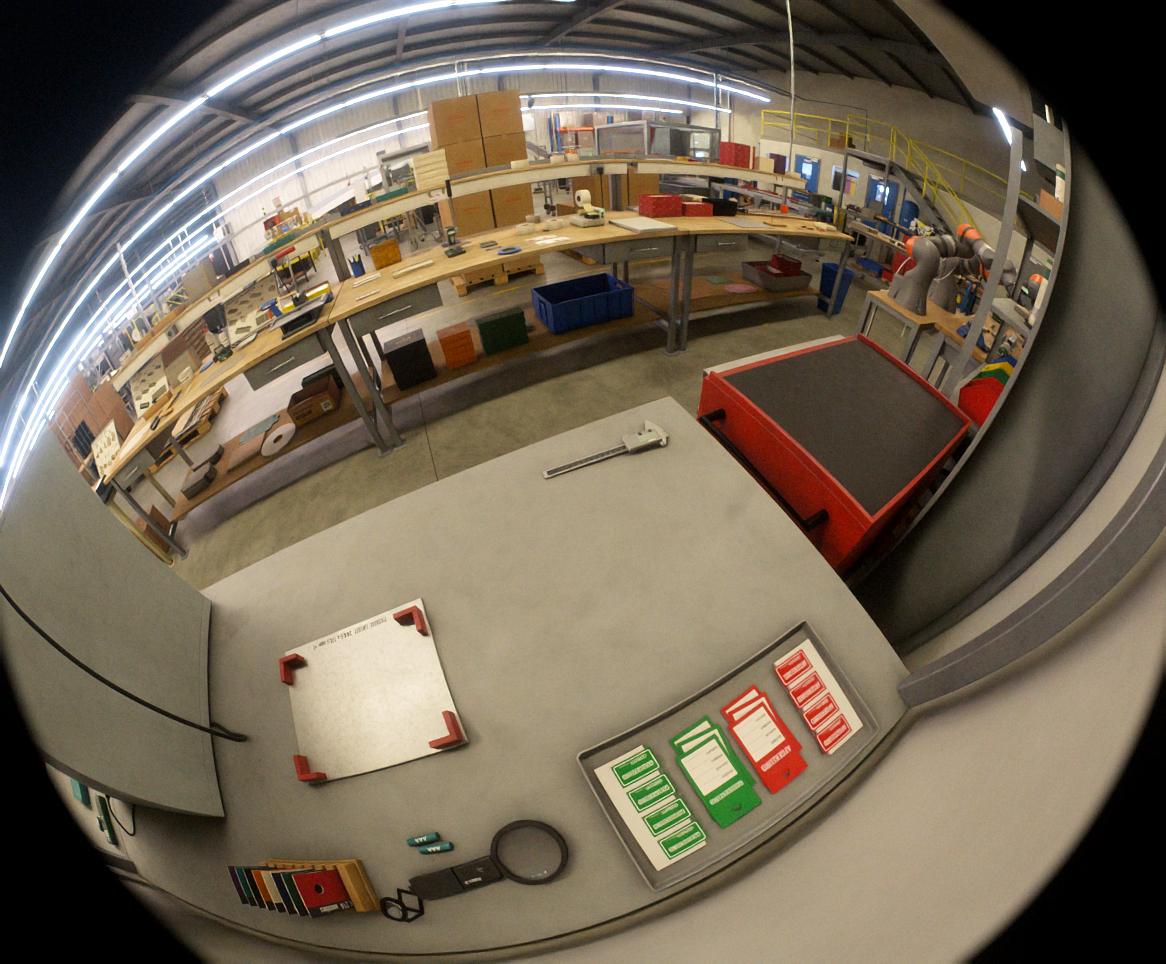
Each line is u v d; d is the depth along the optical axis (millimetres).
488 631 477
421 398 2395
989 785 98
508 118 2346
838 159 6389
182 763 218
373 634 469
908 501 652
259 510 1858
